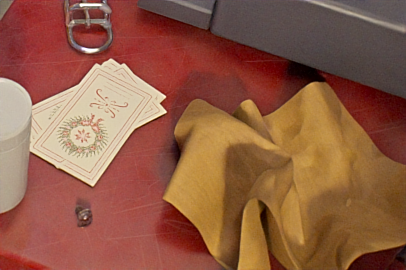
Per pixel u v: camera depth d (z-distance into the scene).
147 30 0.614
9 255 0.471
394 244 0.443
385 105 0.584
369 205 0.514
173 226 0.495
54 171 0.515
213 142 0.495
